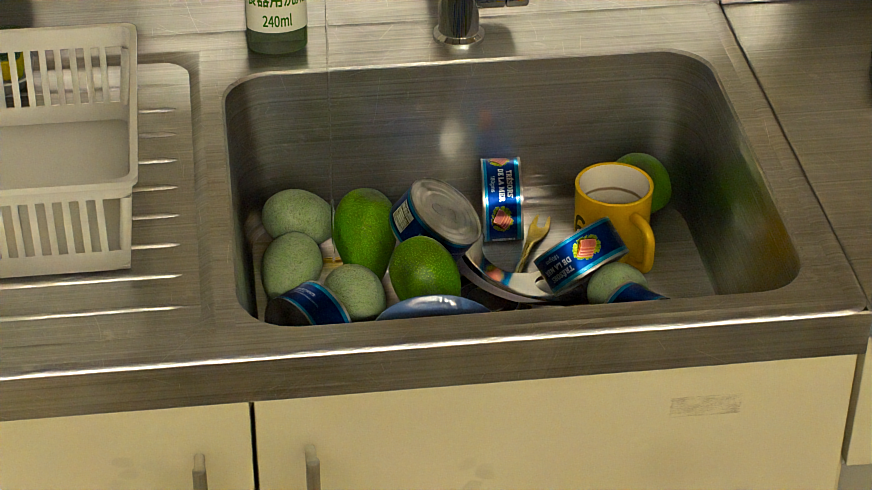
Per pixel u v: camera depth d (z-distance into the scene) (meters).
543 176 2.051
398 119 1.993
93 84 1.855
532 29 2.019
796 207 1.762
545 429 1.686
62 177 1.795
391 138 2.004
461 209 1.949
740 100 1.909
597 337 1.618
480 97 1.992
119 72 1.958
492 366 1.622
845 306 1.642
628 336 1.622
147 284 1.674
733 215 1.896
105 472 1.651
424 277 1.833
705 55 1.979
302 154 2.000
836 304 1.644
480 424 1.673
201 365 1.582
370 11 2.018
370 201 1.930
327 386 1.612
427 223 1.891
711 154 1.967
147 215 1.753
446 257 1.846
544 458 1.706
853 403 1.726
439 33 1.995
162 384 1.589
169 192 1.787
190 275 1.685
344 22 2.022
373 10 2.018
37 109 1.861
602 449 1.709
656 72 2.002
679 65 1.994
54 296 1.660
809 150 1.842
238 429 1.642
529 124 2.016
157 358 1.581
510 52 1.981
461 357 1.612
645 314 1.634
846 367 1.689
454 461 1.695
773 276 1.778
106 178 1.794
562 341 1.616
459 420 1.667
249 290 1.932
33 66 1.961
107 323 1.630
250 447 1.655
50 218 1.640
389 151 2.012
